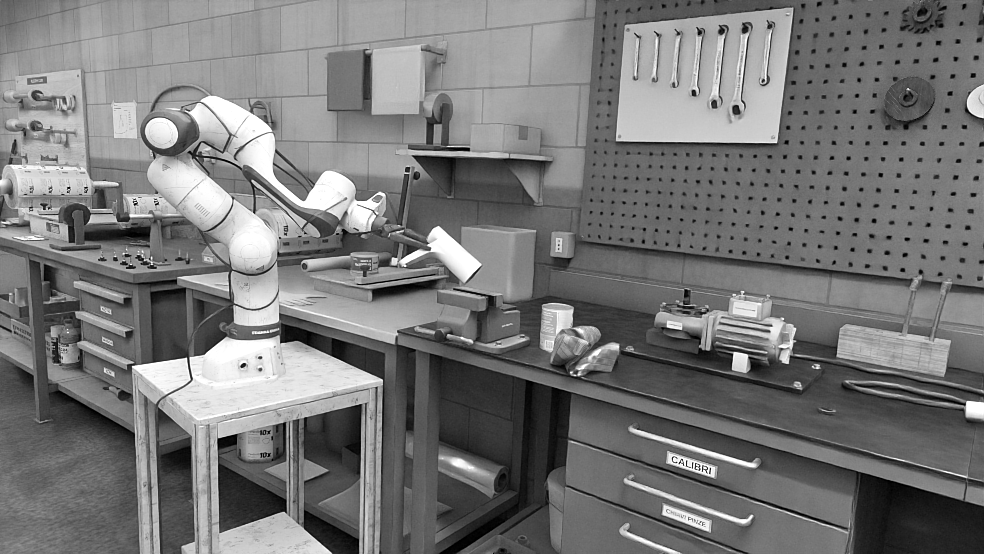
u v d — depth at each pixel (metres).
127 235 3.527
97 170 4.354
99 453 2.948
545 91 2.231
